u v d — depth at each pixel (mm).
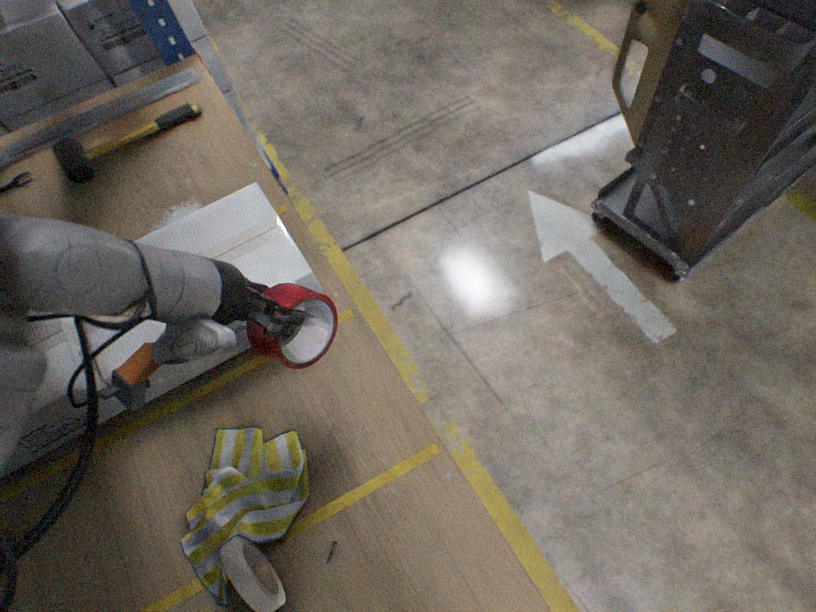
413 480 854
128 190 1191
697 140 1443
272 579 789
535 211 2086
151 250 491
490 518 818
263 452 881
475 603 769
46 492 901
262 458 872
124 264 442
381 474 862
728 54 1384
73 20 1393
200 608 800
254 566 799
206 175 1188
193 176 1191
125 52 1510
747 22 1093
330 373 949
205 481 877
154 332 876
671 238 1770
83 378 867
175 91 1324
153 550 843
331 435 899
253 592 708
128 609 809
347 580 798
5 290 380
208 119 1268
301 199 2223
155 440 924
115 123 1294
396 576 794
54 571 843
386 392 924
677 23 1272
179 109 1254
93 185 1208
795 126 1522
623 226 1867
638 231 1820
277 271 906
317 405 925
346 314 998
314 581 802
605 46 2461
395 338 1901
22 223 387
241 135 1233
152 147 1244
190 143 1238
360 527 830
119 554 845
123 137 1226
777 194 1845
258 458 871
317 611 783
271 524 804
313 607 786
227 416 931
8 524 884
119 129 1283
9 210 1199
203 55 1629
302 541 829
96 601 818
